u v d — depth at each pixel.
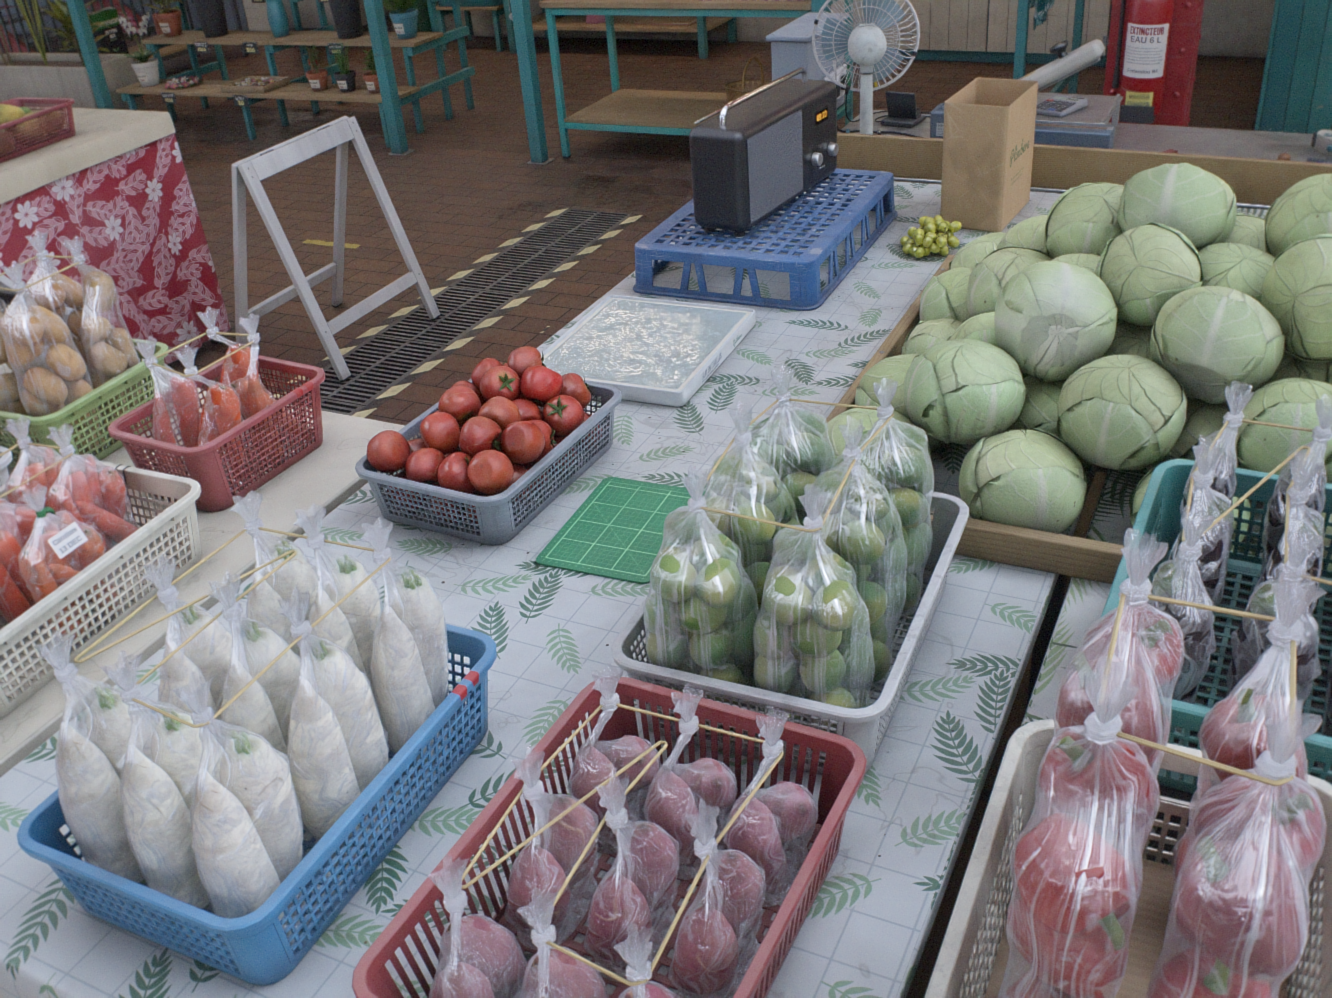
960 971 0.803
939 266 2.495
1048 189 2.924
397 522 1.806
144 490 1.767
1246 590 1.359
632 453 1.929
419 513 1.818
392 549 1.744
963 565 1.608
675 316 2.310
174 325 4.451
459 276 5.124
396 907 1.194
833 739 1.186
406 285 4.612
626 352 2.189
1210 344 1.552
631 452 1.932
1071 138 3.067
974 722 1.355
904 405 1.797
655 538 1.712
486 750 1.376
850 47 3.013
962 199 2.640
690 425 1.992
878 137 3.044
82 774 1.119
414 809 1.301
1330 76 5.332
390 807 1.228
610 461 1.912
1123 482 1.749
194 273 4.502
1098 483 3.030
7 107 3.941
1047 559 1.571
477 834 1.119
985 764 1.301
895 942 1.116
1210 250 1.739
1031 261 1.938
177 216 4.398
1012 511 1.585
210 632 1.249
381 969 1.015
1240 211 2.647
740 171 2.367
